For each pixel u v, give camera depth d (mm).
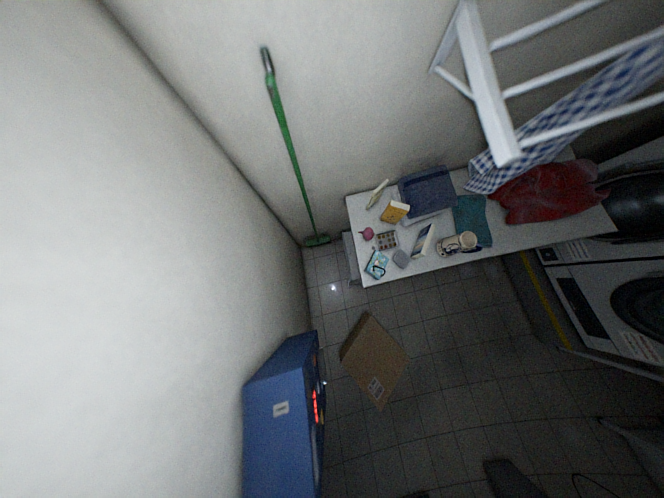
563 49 583
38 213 206
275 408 442
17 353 185
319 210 1107
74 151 238
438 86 540
